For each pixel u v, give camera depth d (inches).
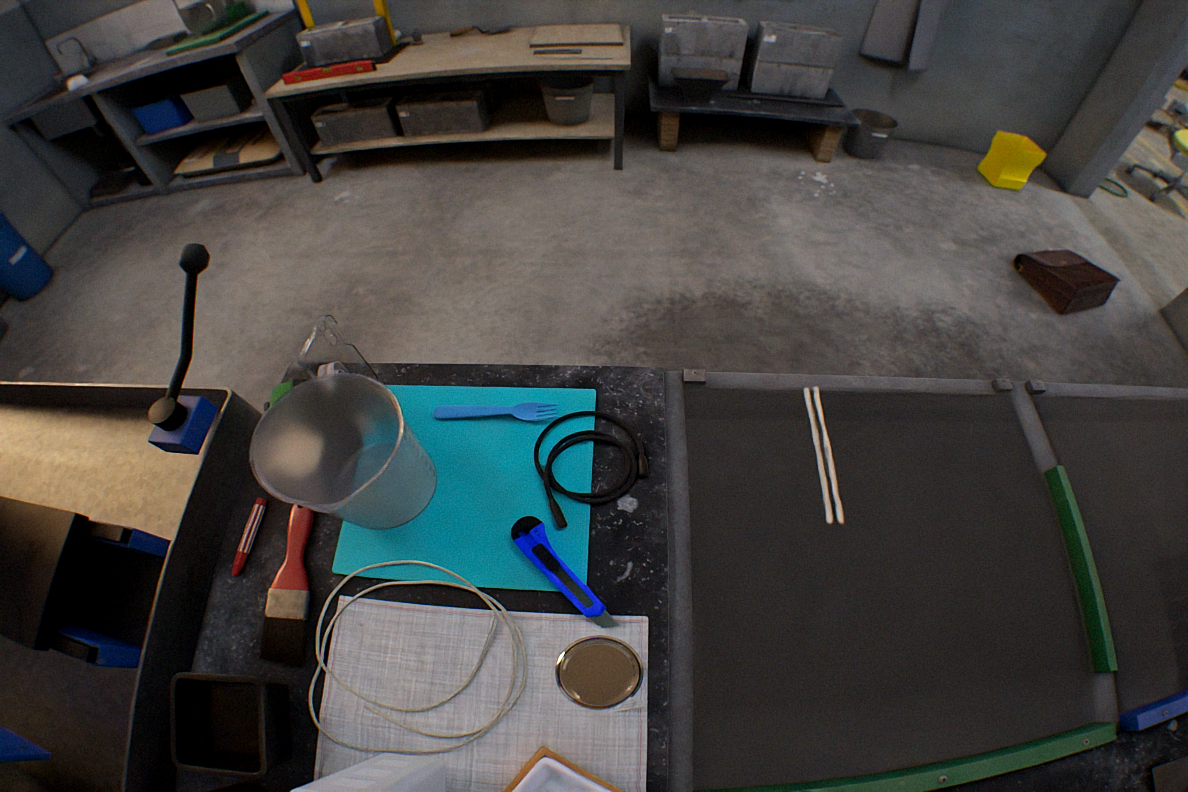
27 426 25.95
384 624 19.48
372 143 85.63
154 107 74.36
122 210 91.52
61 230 87.82
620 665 18.61
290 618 18.85
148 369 64.12
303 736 16.43
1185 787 12.28
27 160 73.13
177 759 13.16
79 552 21.30
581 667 18.55
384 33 74.08
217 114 79.00
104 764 14.88
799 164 93.38
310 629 19.16
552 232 79.32
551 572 20.57
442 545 21.51
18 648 17.44
